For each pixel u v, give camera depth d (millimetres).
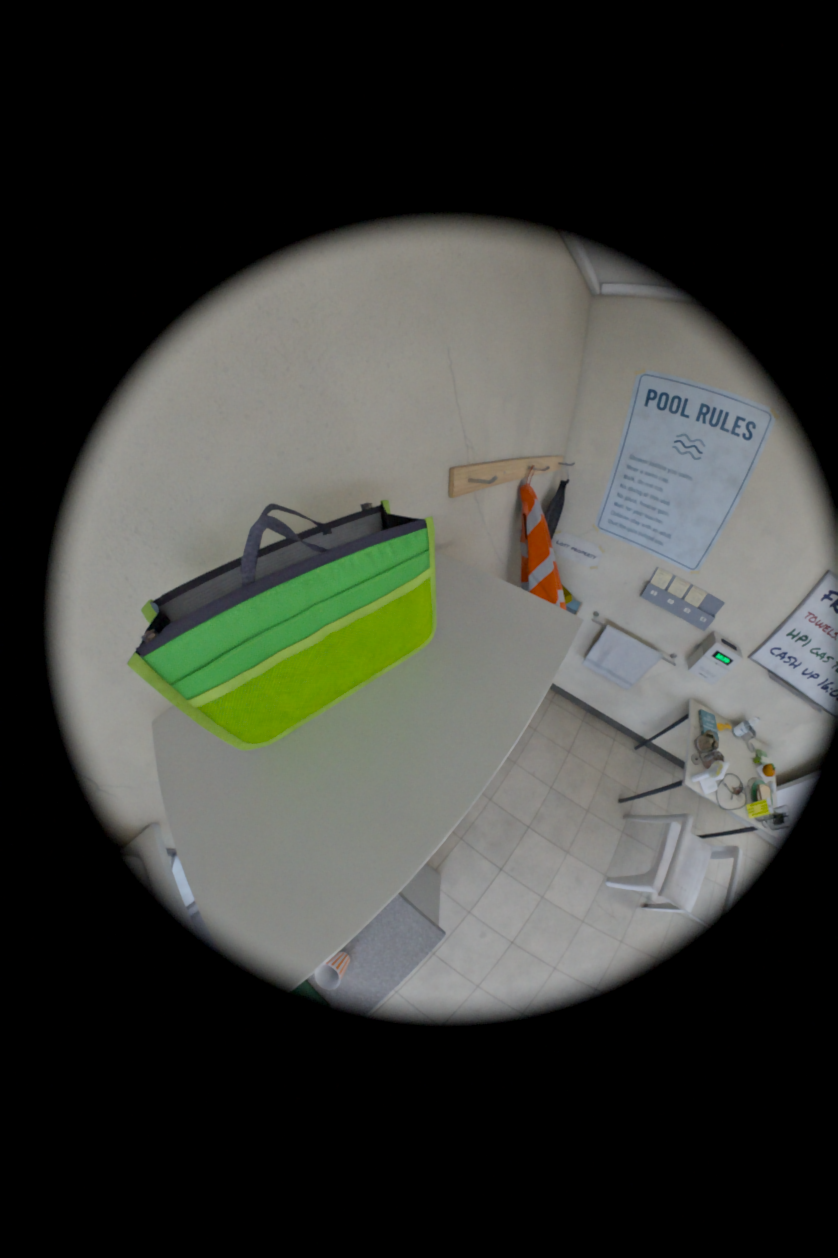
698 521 761
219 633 136
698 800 1188
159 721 215
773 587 611
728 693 952
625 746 1624
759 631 723
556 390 664
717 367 392
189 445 154
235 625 143
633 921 722
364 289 170
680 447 663
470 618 384
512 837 1234
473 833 1263
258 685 182
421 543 231
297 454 256
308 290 135
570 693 1916
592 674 1656
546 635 359
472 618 384
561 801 1380
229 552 246
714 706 1047
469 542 712
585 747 1656
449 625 372
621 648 1292
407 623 281
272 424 211
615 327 529
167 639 111
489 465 570
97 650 137
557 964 627
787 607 583
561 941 728
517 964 659
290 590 164
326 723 252
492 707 275
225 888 111
